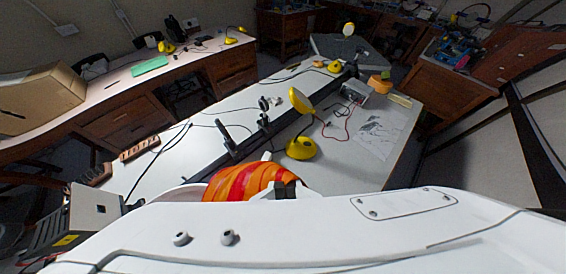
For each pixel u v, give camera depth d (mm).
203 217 63
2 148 567
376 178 497
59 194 1183
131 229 55
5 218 1034
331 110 717
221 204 74
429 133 1482
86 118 796
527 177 495
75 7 1071
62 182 872
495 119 846
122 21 1409
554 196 399
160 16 1665
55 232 182
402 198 61
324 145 587
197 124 660
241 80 1506
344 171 515
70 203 194
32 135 623
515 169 552
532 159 503
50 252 181
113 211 272
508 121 742
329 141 599
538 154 497
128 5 1368
